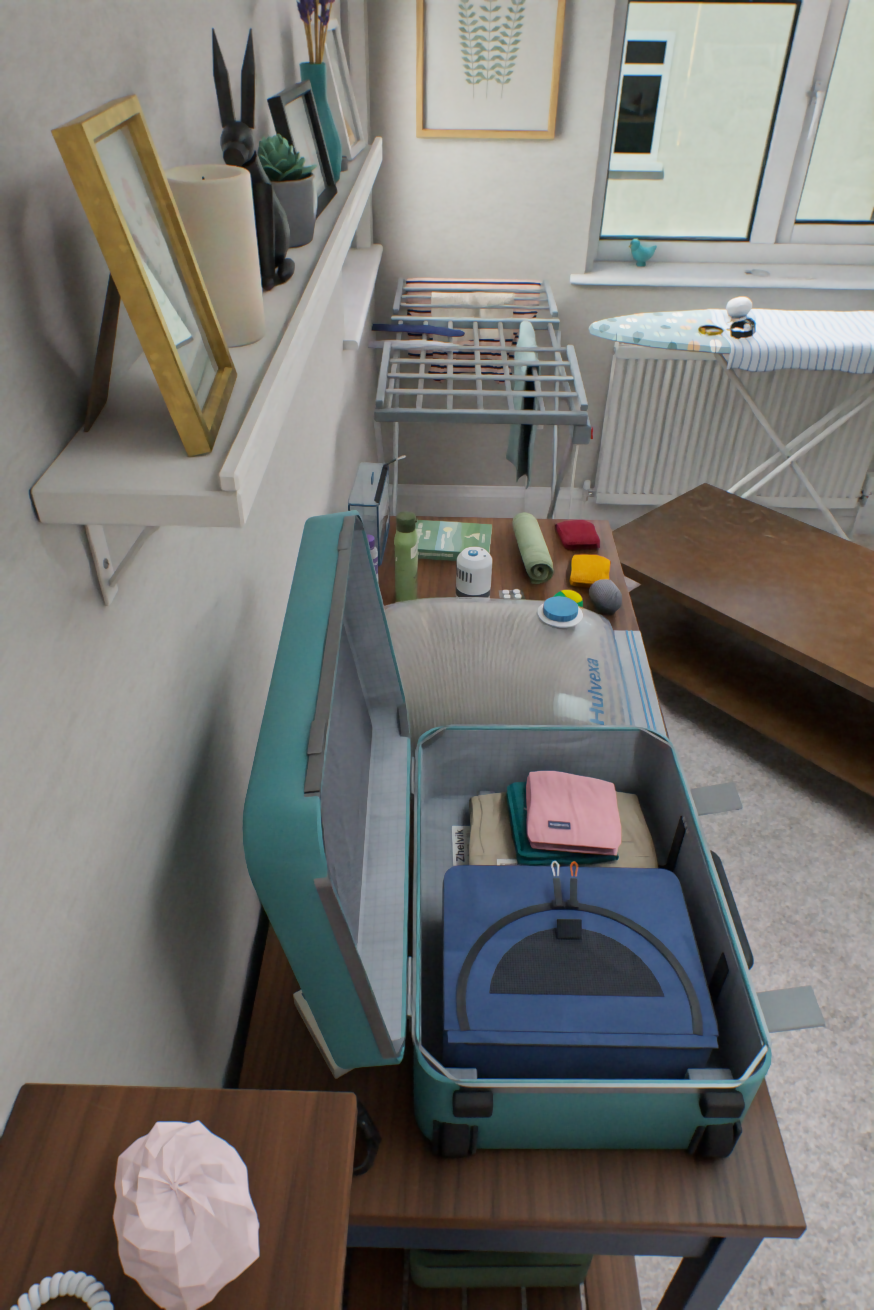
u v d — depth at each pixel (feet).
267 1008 3.597
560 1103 2.944
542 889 3.628
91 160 1.463
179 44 2.565
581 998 3.243
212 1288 1.367
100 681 2.071
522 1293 4.828
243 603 3.564
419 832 3.702
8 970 1.652
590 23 8.216
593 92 8.552
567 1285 4.352
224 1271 1.352
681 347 8.424
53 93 1.758
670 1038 3.126
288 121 3.229
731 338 8.435
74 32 1.850
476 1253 4.204
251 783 2.288
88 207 1.506
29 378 1.683
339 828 3.138
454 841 4.261
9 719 1.634
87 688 1.995
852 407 10.122
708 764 8.070
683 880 3.892
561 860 3.955
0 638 1.594
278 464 4.258
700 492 9.168
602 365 10.199
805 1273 4.914
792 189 9.593
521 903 3.573
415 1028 3.013
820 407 10.148
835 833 7.435
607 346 10.063
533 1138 3.106
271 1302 1.429
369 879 3.480
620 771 4.390
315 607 2.891
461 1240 3.366
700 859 3.659
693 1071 3.156
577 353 10.121
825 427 10.292
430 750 4.253
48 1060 1.834
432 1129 3.113
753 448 10.479
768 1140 3.208
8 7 1.573
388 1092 3.332
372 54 8.405
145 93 2.288
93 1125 1.645
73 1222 1.517
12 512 1.628
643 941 3.437
